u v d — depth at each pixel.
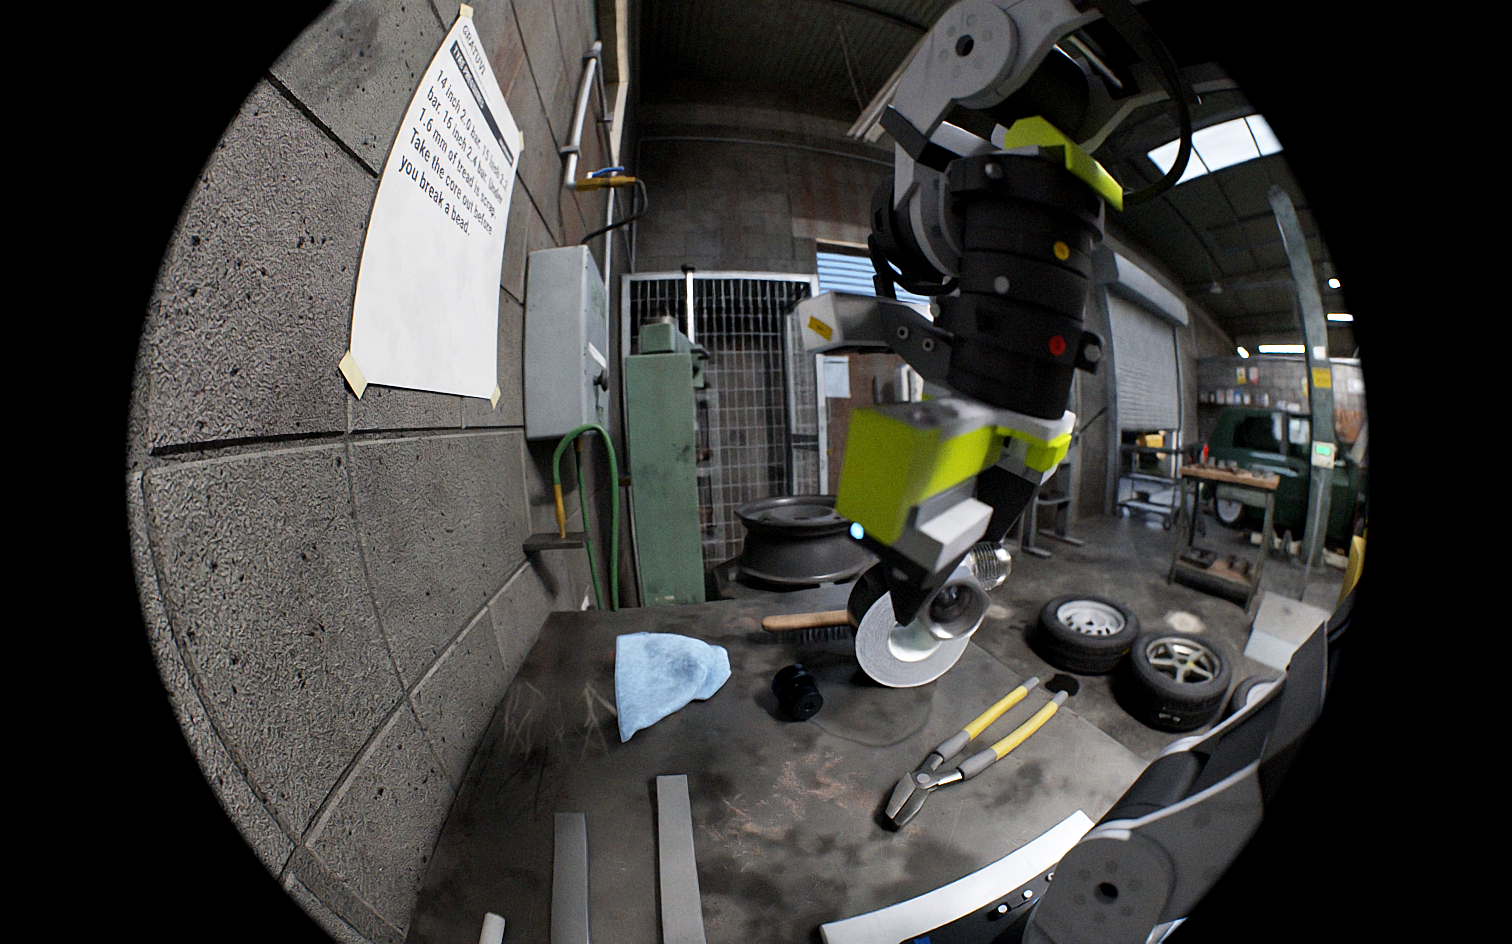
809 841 0.210
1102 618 1.511
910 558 0.122
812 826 0.225
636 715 0.352
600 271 1.357
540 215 0.603
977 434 0.122
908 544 0.122
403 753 0.176
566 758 0.292
